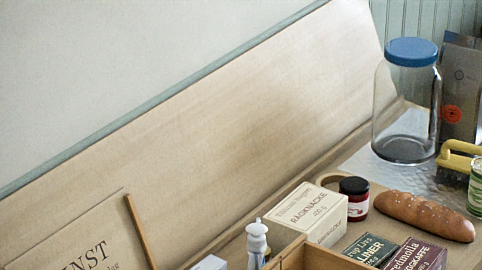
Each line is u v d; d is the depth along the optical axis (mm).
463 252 2356
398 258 2243
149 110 2259
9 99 1945
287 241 2294
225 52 2448
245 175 2460
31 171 2043
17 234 2000
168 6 2234
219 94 2412
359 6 2812
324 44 2696
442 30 3354
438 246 2278
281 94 2567
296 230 2267
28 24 1929
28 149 2022
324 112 2682
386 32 3053
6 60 1911
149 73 2248
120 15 2122
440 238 2399
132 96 2225
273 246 2322
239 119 2455
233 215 2425
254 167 2484
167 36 2261
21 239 2006
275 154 2540
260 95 2512
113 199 2167
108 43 2117
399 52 2550
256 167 2489
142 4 2166
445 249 2269
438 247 2275
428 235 2408
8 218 1987
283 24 2597
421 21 3215
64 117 2077
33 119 2009
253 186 2478
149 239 2237
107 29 2103
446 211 2408
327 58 2702
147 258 2218
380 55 2868
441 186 2573
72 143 2117
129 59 2183
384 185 2577
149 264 2222
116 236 2168
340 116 2729
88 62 2086
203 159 2365
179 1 2259
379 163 2660
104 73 2133
